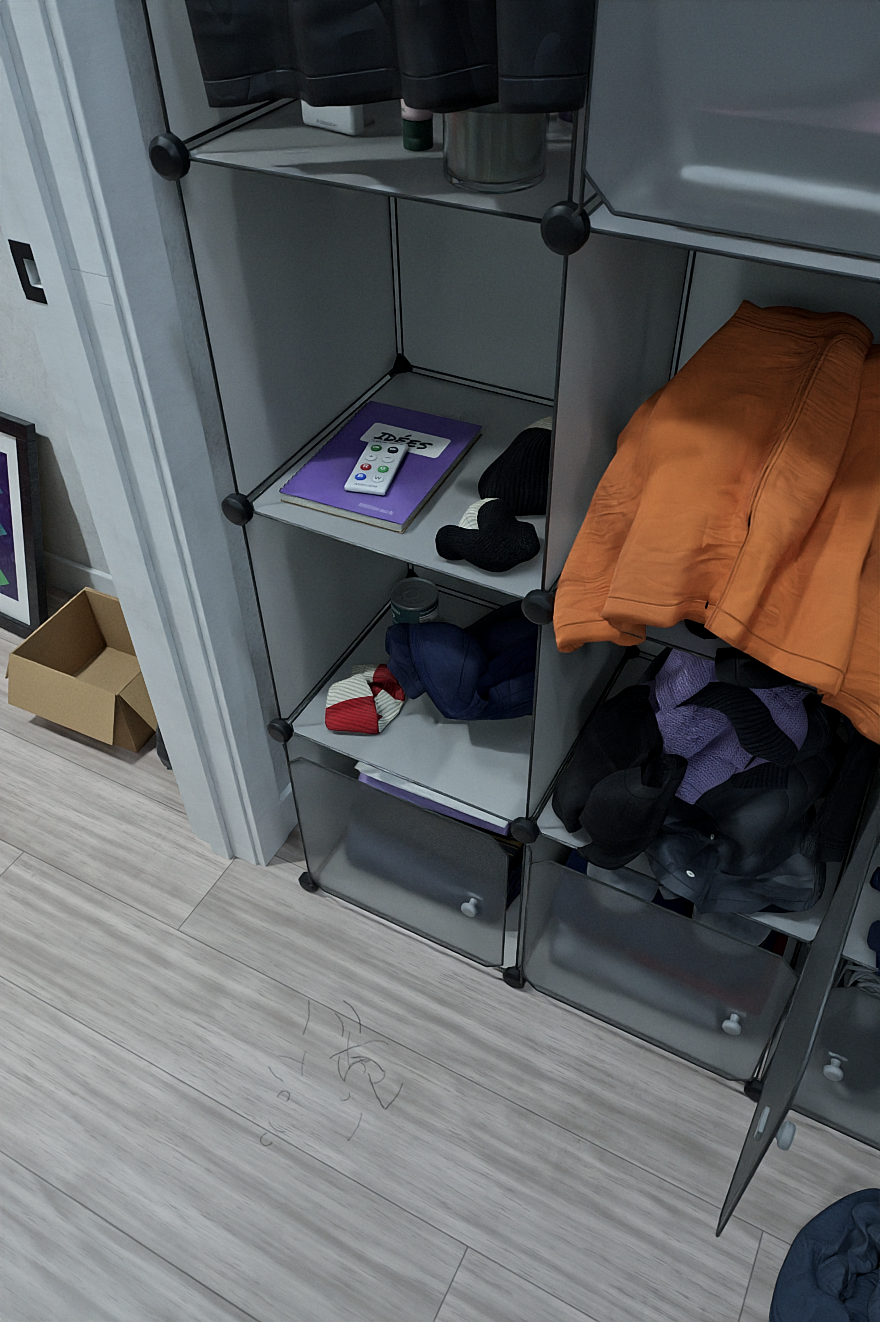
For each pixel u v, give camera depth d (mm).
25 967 1491
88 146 863
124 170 902
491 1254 1208
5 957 1503
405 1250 1212
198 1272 1199
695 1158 1284
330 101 710
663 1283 1183
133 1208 1251
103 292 958
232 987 1463
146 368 1008
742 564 807
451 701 1248
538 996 1446
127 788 1733
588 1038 1400
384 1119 1324
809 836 1103
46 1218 1244
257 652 1404
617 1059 1378
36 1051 1398
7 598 1998
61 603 2091
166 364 1032
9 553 1941
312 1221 1237
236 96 751
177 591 1222
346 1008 1437
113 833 1665
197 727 1413
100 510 1190
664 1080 1356
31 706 1773
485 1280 1188
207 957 1498
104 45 841
